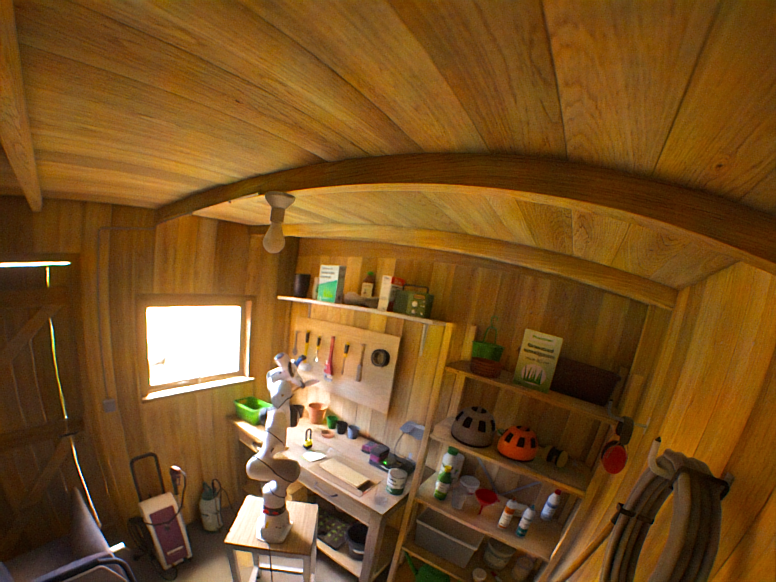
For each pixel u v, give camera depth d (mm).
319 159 601
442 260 1625
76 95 242
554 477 1212
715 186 231
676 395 603
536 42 162
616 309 1179
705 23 74
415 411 1959
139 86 262
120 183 767
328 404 2394
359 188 609
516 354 1521
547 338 1146
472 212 795
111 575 1022
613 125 234
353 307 1786
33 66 156
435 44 200
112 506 1590
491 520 1495
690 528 267
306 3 156
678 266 547
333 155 568
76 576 614
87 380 1299
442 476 1577
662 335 818
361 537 2030
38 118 268
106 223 1103
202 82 281
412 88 289
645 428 775
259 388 2419
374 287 1888
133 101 299
